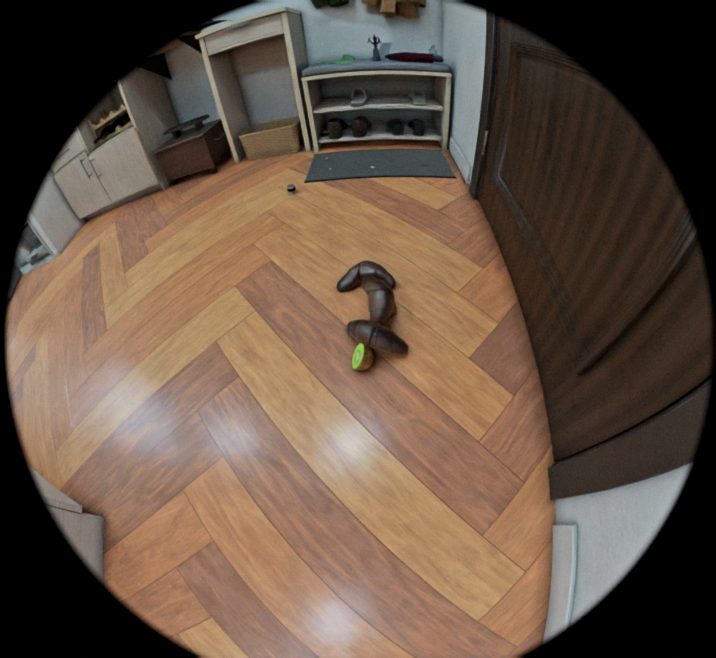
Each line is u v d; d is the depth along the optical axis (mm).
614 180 267
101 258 1037
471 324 674
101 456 538
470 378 603
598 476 314
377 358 646
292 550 444
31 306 980
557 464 446
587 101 252
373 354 612
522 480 477
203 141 1107
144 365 681
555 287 488
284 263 830
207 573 408
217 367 662
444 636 325
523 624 307
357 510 482
